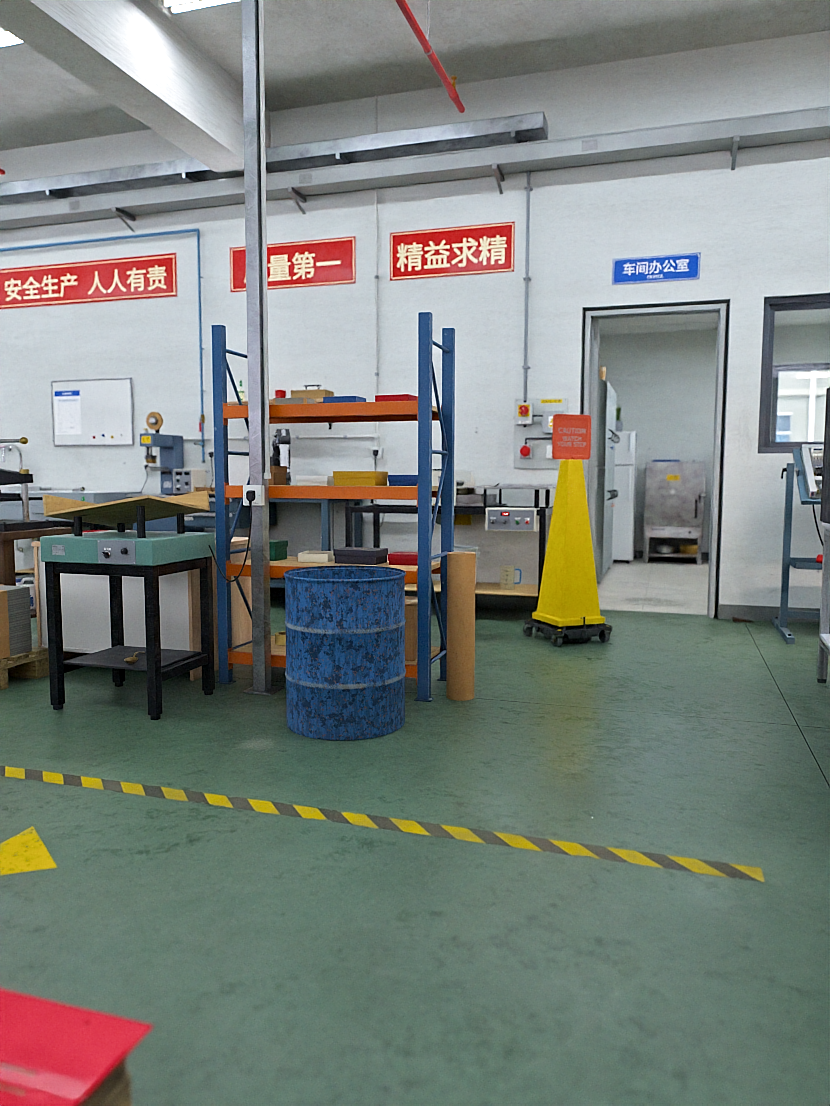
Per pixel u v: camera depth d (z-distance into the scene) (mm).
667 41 5058
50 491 6510
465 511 5223
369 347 5980
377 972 1527
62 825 2168
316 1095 1222
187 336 6423
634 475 8848
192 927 1678
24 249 6809
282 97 5817
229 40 5061
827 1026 1379
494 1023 1385
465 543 5896
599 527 7139
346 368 6049
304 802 2326
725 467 5324
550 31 4949
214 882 1865
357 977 1511
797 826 2174
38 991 1467
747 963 1558
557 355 5581
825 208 5017
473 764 2639
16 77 5537
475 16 4791
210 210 6265
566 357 5564
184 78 4992
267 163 5881
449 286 5762
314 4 4674
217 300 6316
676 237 5287
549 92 5441
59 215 6443
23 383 6935
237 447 6379
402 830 2140
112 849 2029
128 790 2408
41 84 5634
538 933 1659
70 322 6738
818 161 5005
